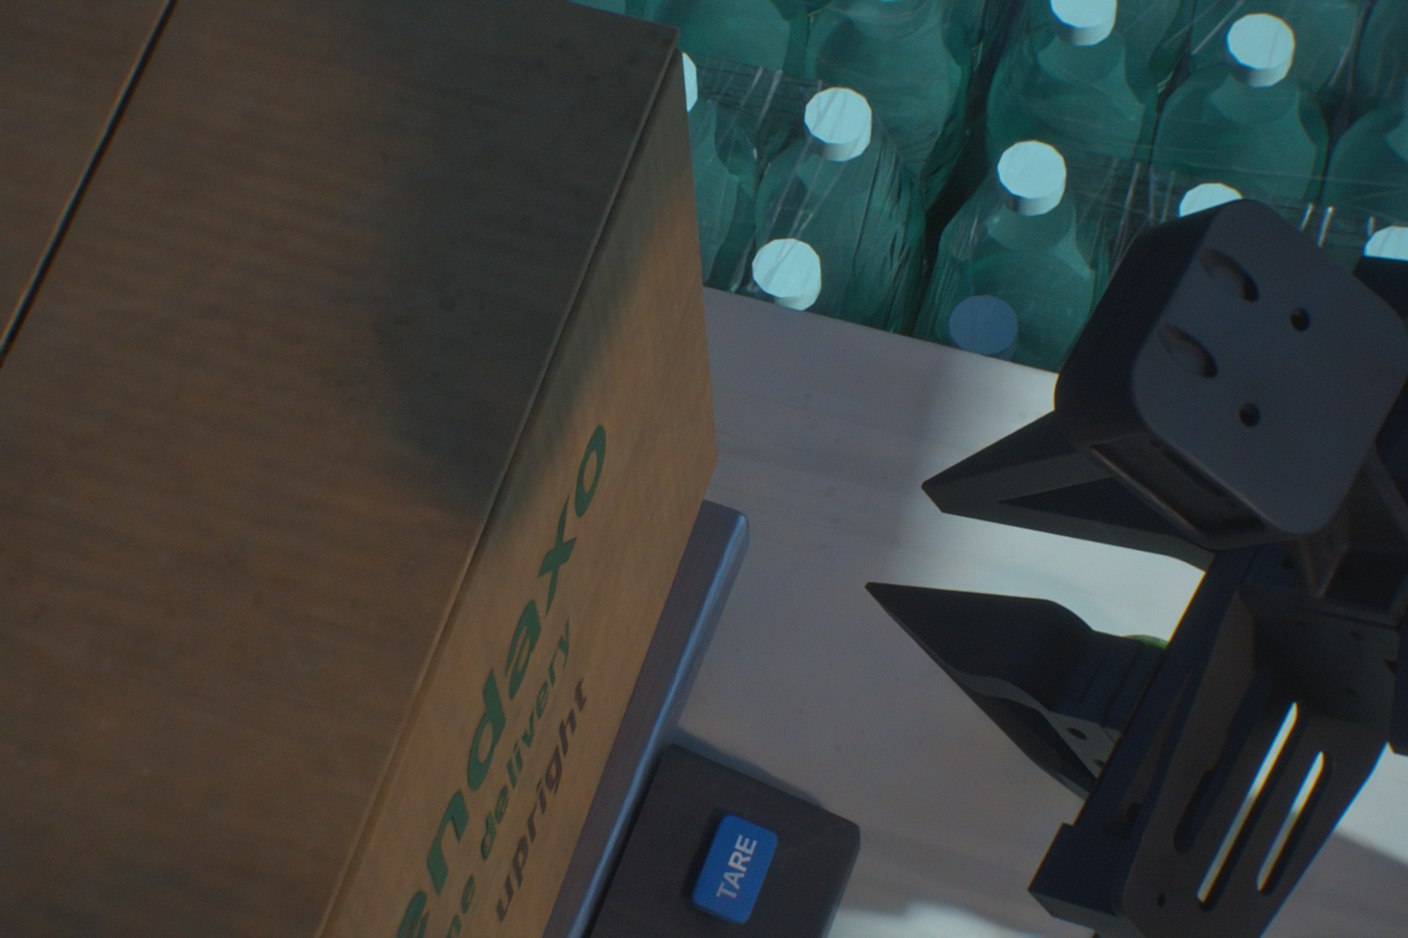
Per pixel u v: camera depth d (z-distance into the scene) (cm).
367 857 75.7
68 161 83.4
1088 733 63.7
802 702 105.9
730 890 99.8
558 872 98.1
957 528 108.4
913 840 103.6
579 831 99.6
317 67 84.3
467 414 79.5
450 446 79.2
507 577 81.7
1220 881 62.2
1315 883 102.3
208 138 83.5
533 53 84.2
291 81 84.2
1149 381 54.5
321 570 77.8
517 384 79.8
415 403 79.7
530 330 80.5
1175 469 55.9
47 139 83.7
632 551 96.0
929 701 105.7
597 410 86.5
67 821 75.3
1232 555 63.8
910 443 109.9
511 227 81.9
